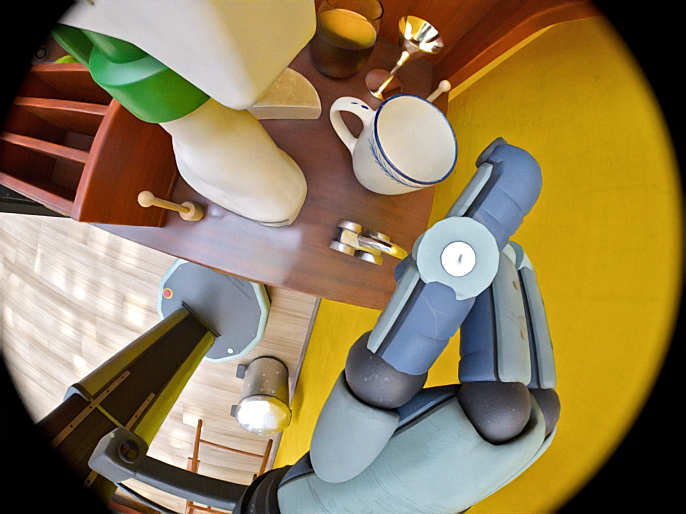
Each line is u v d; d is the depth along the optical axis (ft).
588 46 0.356
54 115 0.368
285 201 0.446
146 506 2.694
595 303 0.357
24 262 2.305
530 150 0.672
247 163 0.304
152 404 1.126
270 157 0.344
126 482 2.651
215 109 0.190
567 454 0.248
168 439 3.124
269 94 0.721
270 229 0.827
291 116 0.811
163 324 1.988
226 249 0.791
